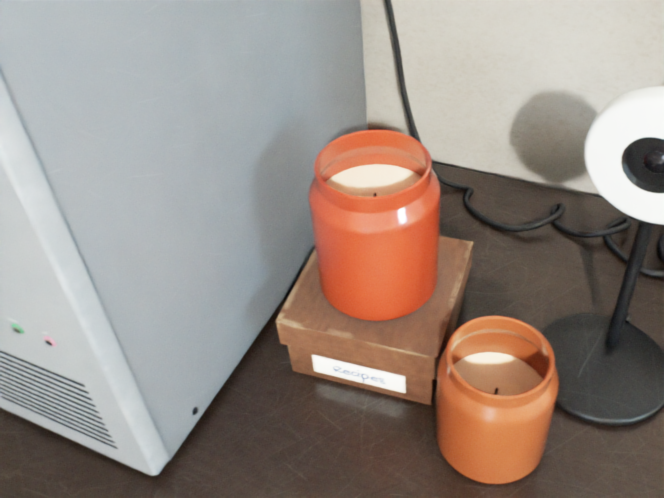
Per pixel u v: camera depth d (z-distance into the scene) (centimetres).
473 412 45.5
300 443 54.3
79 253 38.9
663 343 58.4
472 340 51.2
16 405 55.7
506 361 51.8
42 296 40.4
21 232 36.5
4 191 34.6
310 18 56.5
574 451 51.9
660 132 41.3
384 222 47.4
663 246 65.6
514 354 51.7
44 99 34.1
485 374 51.4
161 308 47.4
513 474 49.3
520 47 73.3
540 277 65.2
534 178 83.0
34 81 33.3
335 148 52.1
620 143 43.4
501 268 66.5
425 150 50.0
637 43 67.8
